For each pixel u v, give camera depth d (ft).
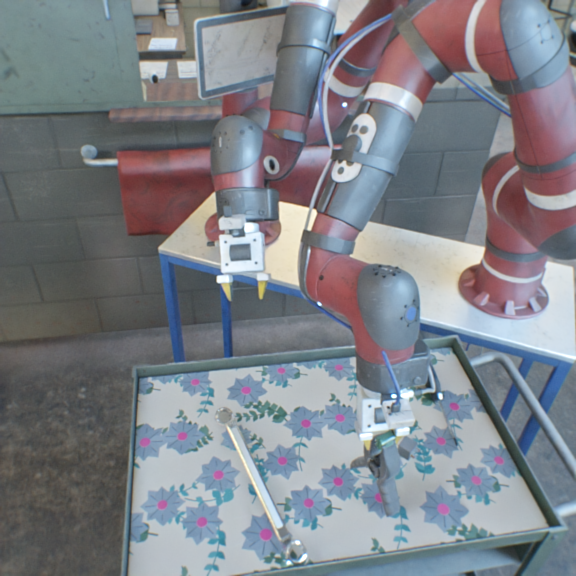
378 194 2.763
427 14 2.591
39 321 7.707
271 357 3.849
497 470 3.274
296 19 3.232
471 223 10.641
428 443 3.406
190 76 7.765
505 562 3.181
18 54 5.485
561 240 3.117
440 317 4.169
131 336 7.984
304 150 6.356
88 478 6.219
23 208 6.611
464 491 3.161
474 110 6.756
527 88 2.429
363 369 2.609
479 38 2.398
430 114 6.696
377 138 2.677
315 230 2.758
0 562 5.482
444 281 4.513
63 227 6.854
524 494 3.158
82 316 7.774
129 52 5.643
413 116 2.737
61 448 6.509
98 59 5.633
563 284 4.530
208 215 5.181
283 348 7.891
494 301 4.247
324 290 2.632
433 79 2.718
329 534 2.942
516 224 3.416
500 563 3.175
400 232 5.057
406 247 4.873
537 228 3.174
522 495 3.153
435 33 2.555
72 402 7.035
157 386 3.689
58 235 6.912
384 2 3.532
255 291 7.994
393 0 3.460
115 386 7.258
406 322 2.434
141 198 6.319
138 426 3.437
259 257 3.055
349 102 4.257
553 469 6.494
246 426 3.462
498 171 3.541
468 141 7.013
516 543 2.954
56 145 6.208
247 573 2.782
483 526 3.003
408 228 7.729
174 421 3.475
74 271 7.285
